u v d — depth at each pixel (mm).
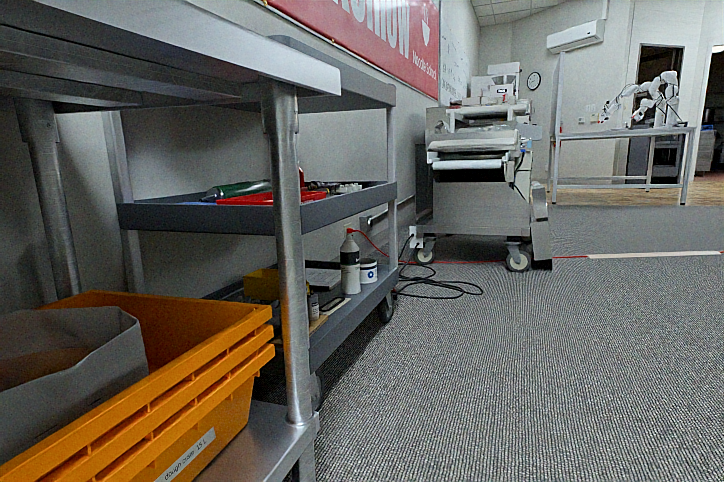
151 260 1168
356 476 880
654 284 2038
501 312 1733
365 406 1117
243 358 651
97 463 431
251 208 908
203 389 570
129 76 528
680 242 2886
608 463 903
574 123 7297
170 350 774
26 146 876
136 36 336
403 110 3488
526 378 1233
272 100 616
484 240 3129
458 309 1778
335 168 2273
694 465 898
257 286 1387
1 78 594
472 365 1313
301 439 700
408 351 1415
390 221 1591
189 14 376
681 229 3319
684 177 4591
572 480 859
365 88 1219
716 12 6896
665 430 1004
